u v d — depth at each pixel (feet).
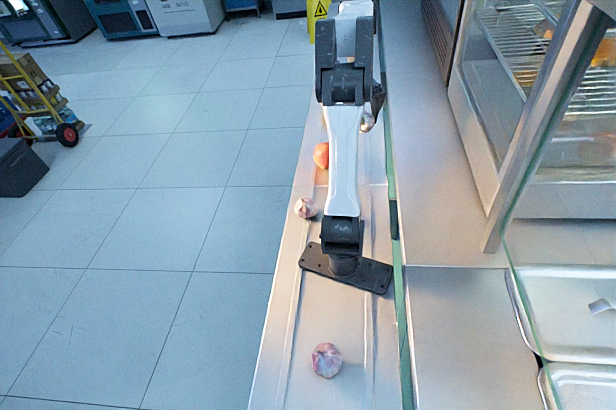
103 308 5.693
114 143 9.171
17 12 13.877
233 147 8.332
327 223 2.050
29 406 4.770
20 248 6.916
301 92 9.731
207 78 11.149
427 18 4.317
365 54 1.678
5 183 7.710
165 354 5.018
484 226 2.261
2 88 8.588
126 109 10.409
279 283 2.377
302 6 13.372
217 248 6.245
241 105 9.670
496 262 2.072
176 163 8.188
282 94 9.794
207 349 4.987
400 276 2.847
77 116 10.516
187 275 5.925
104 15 13.889
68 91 11.888
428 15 4.248
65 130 9.007
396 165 2.775
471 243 2.185
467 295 1.955
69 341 5.364
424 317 1.901
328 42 1.703
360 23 1.650
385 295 2.214
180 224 6.785
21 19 14.460
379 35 6.184
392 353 1.966
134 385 4.774
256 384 1.949
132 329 5.362
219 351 4.943
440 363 1.732
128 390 4.739
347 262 2.155
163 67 12.233
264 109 9.357
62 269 6.391
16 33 15.007
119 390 4.755
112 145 9.116
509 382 1.636
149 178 7.927
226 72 11.272
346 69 1.732
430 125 3.076
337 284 2.313
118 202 7.489
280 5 13.431
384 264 2.320
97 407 4.641
